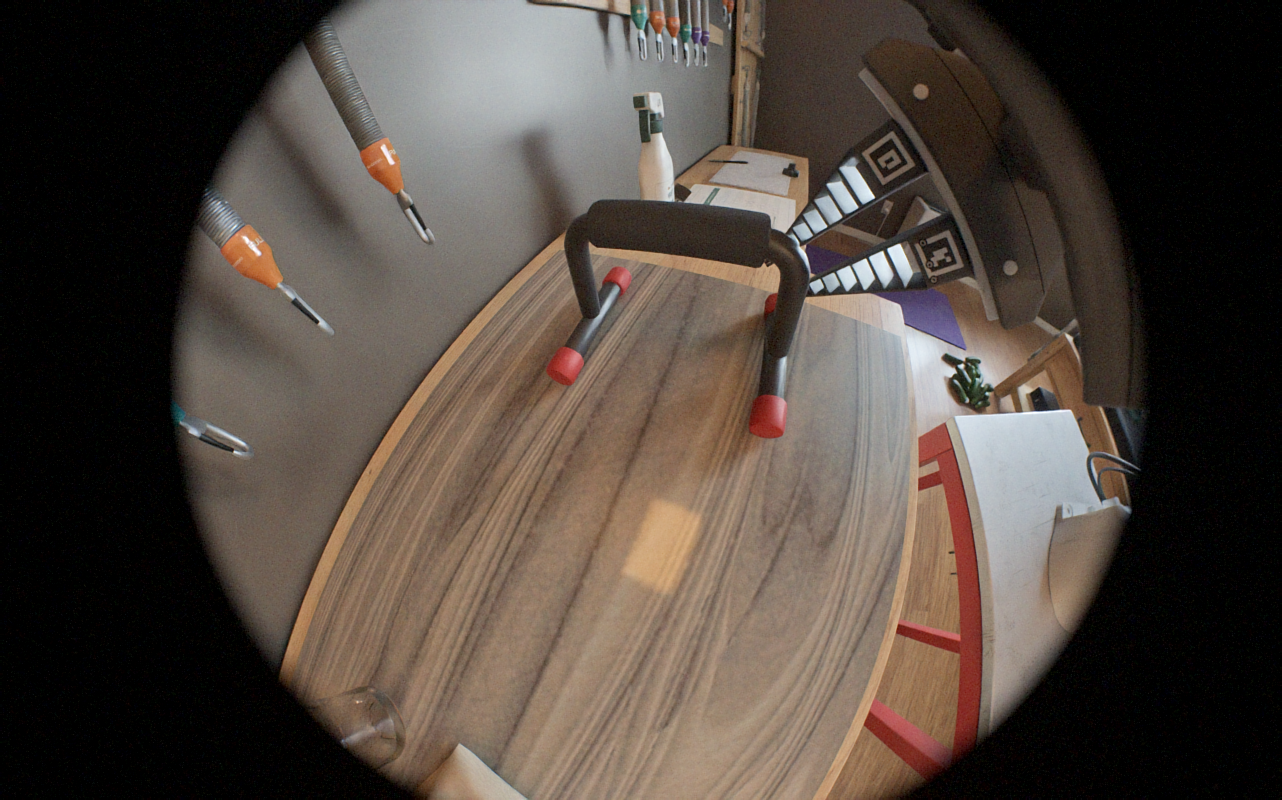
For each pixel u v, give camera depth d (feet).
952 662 1.356
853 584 0.423
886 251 0.325
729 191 2.028
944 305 4.657
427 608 0.420
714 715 0.306
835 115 4.106
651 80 1.389
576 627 0.428
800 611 0.413
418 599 0.430
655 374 0.761
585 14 0.700
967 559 0.504
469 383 0.794
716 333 0.827
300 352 0.417
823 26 2.606
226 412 0.217
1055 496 0.423
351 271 0.511
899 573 0.417
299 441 0.434
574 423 0.696
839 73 3.296
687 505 0.568
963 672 0.307
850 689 0.289
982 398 3.335
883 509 0.501
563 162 1.140
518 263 1.166
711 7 1.461
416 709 0.253
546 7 0.548
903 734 0.346
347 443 0.602
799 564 0.470
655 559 0.508
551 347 0.846
